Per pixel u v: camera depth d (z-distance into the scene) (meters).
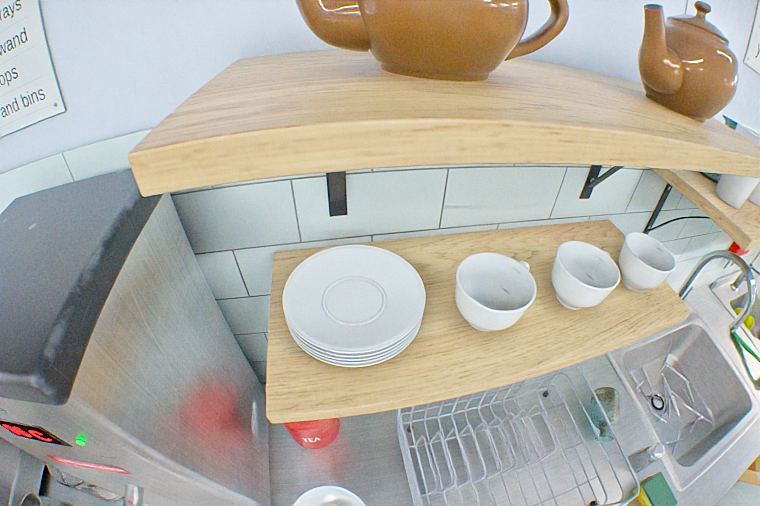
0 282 0.155
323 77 0.184
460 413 0.653
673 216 0.585
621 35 0.317
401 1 0.139
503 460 0.567
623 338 0.341
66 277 0.166
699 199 0.366
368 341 0.300
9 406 0.127
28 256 0.180
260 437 0.527
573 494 0.492
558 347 0.337
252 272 0.472
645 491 0.432
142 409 0.211
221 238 0.422
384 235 0.472
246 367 0.535
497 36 0.151
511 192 0.461
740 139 0.220
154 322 0.261
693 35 0.175
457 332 0.357
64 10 0.189
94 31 0.218
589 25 0.308
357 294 0.357
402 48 0.164
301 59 0.246
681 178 0.397
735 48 0.320
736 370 0.635
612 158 0.151
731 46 0.318
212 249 0.431
